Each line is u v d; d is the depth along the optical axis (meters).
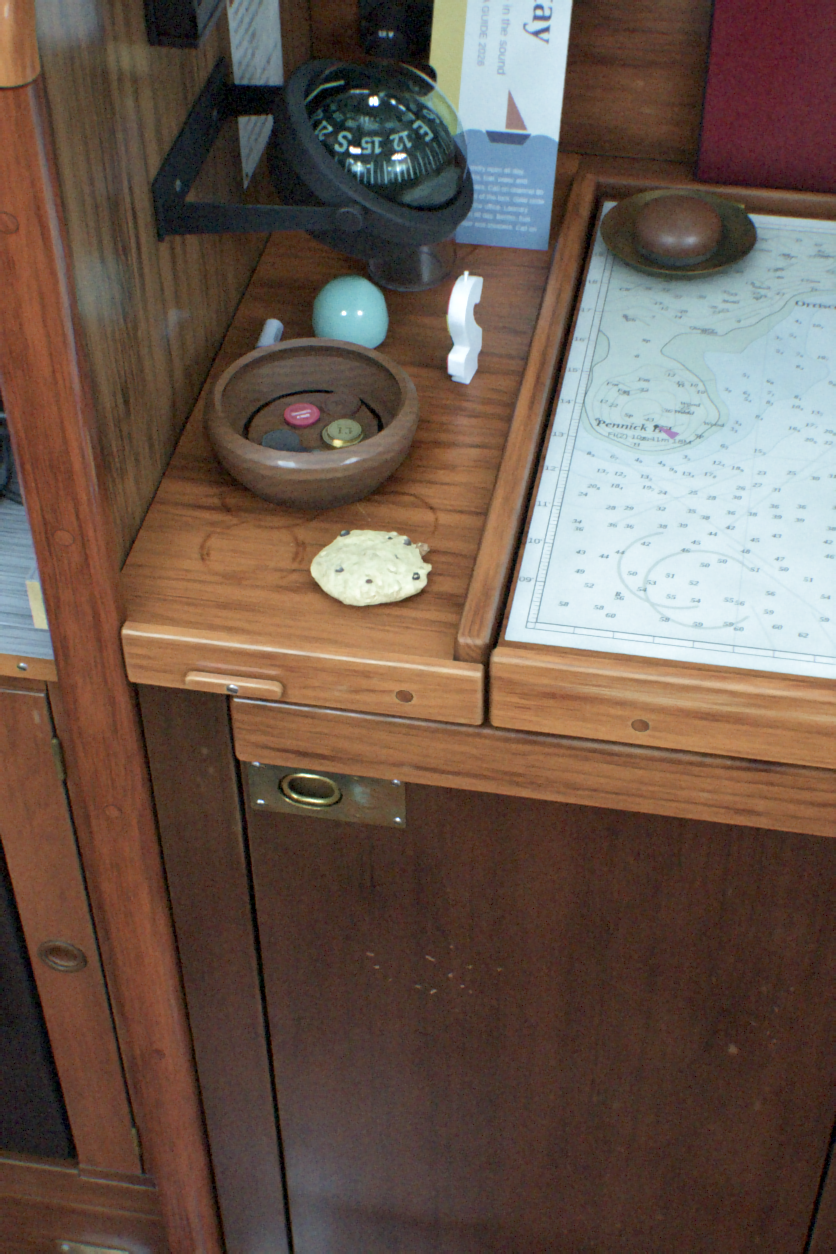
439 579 1.234
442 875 1.319
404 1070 1.486
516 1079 1.468
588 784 1.219
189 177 1.274
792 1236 1.549
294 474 1.234
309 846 1.322
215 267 1.377
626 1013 1.388
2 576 1.268
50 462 1.104
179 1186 1.635
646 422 1.346
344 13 1.554
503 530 1.237
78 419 1.085
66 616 1.188
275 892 1.364
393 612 1.212
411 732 1.215
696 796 1.210
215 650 1.191
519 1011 1.409
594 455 1.321
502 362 1.398
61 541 1.145
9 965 1.510
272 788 1.285
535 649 1.188
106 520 1.146
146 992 1.448
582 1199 1.567
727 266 1.452
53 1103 1.640
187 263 1.308
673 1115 1.464
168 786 1.305
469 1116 1.514
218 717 1.249
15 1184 1.754
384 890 1.341
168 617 1.210
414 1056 1.471
